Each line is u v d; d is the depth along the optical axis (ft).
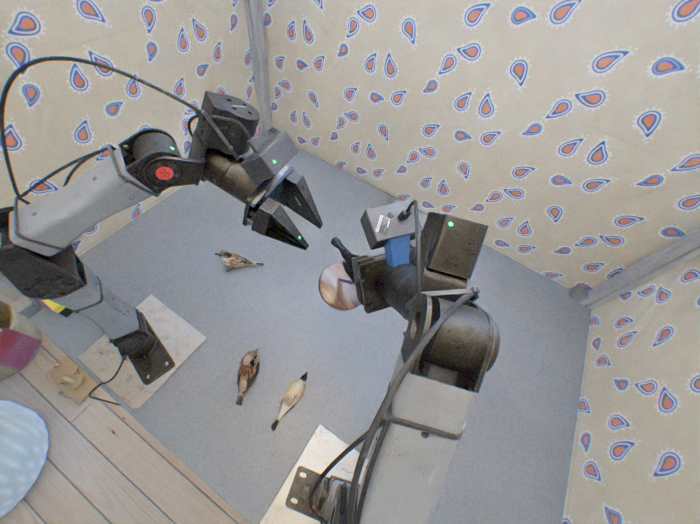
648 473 1.805
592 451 2.257
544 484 2.278
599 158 2.381
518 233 3.247
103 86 2.348
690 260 2.380
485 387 2.644
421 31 2.460
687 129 1.990
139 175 1.259
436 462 0.783
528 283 3.341
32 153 2.179
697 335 1.996
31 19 1.829
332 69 3.128
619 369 2.450
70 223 1.253
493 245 3.538
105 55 2.254
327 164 4.071
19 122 2.030
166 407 2.277
